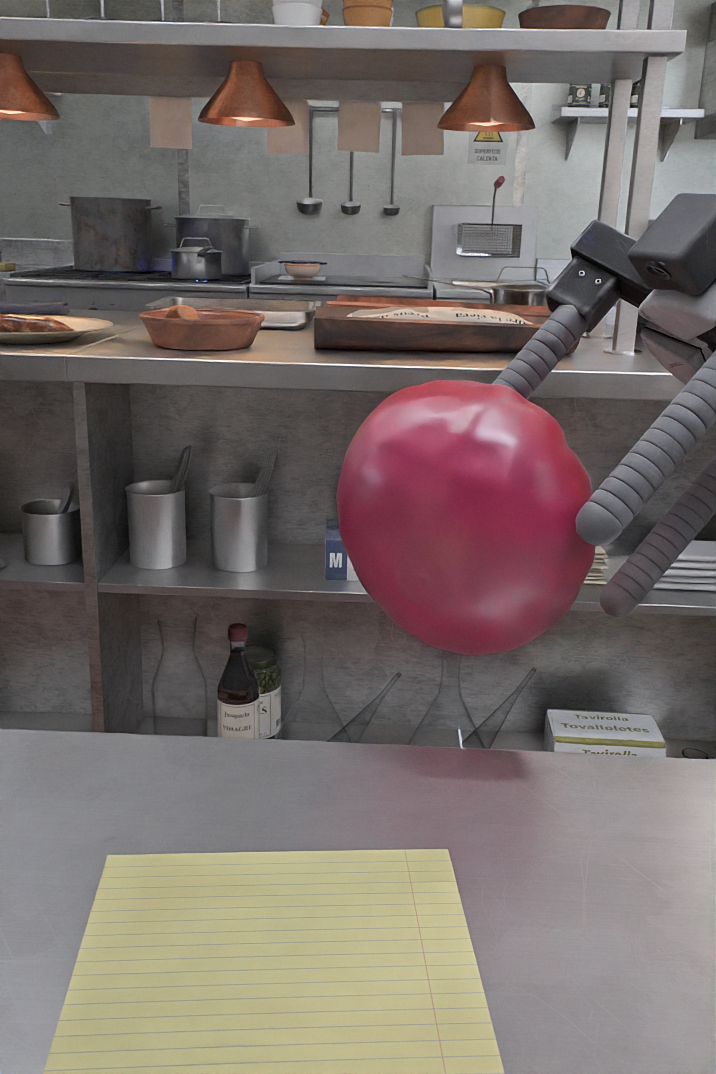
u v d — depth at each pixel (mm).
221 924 276
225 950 266
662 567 453
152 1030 240
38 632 1888
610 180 1782
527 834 333
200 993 251
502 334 1554
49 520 1639
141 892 288
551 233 3904
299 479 1776
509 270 3862
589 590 1612
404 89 1812
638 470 362
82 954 264
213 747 383
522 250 3838
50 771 364
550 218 3888
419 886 293
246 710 1677
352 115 1835
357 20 1536
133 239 3667
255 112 1599
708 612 1558
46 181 3930
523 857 321
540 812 346
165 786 356
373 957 265
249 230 3951
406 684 1887
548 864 318
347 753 381
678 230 401
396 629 1854
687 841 332
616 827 339
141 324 1906
